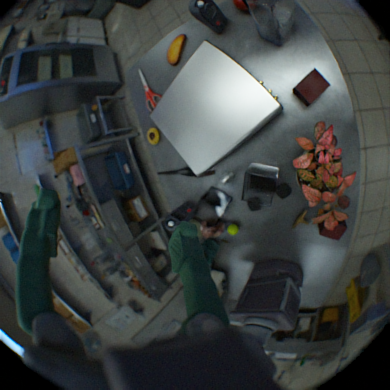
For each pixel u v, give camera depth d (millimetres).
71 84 1126
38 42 901
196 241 122
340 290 914
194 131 372
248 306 355
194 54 287
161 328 1895
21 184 1105
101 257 1649
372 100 410
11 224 860
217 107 316
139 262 1622
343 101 192
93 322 1331
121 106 1951
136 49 1433
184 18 974
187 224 126
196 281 78
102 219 1388
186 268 93
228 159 431
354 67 405
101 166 2073
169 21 1060
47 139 1299
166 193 639
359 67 367
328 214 195
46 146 1413
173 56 379
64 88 1109
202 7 186
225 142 338
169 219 490
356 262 770
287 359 701
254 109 273
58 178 1535
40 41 926
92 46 1229
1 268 571
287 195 356
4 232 789
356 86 475
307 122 272
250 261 516
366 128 543
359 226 746
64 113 1612
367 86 393
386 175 477
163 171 601
